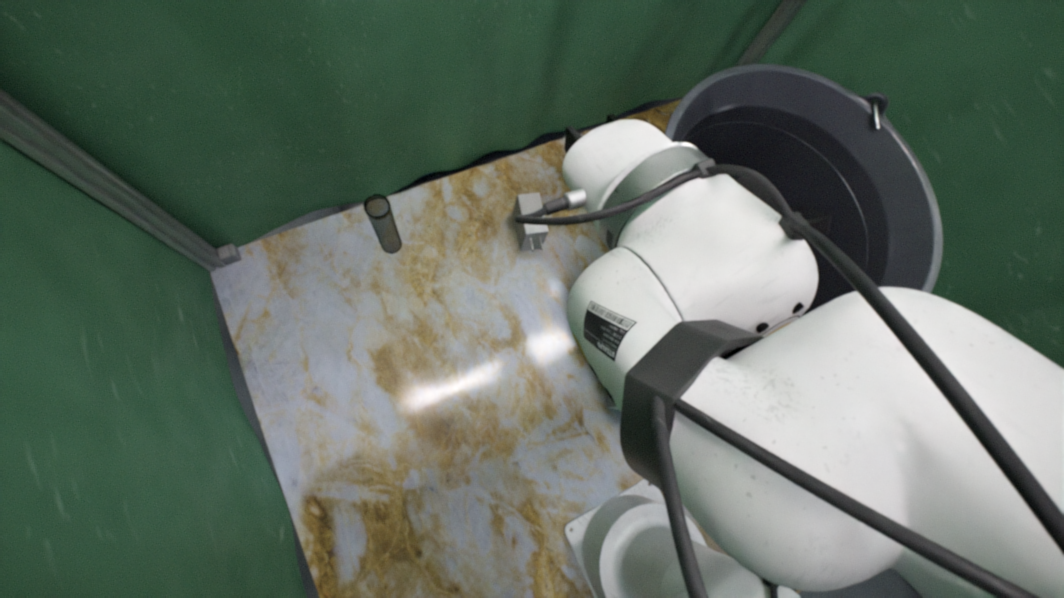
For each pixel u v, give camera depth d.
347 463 0.522
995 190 0.501
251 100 0.402
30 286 0.287
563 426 0.571
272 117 0.428
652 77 0.668
